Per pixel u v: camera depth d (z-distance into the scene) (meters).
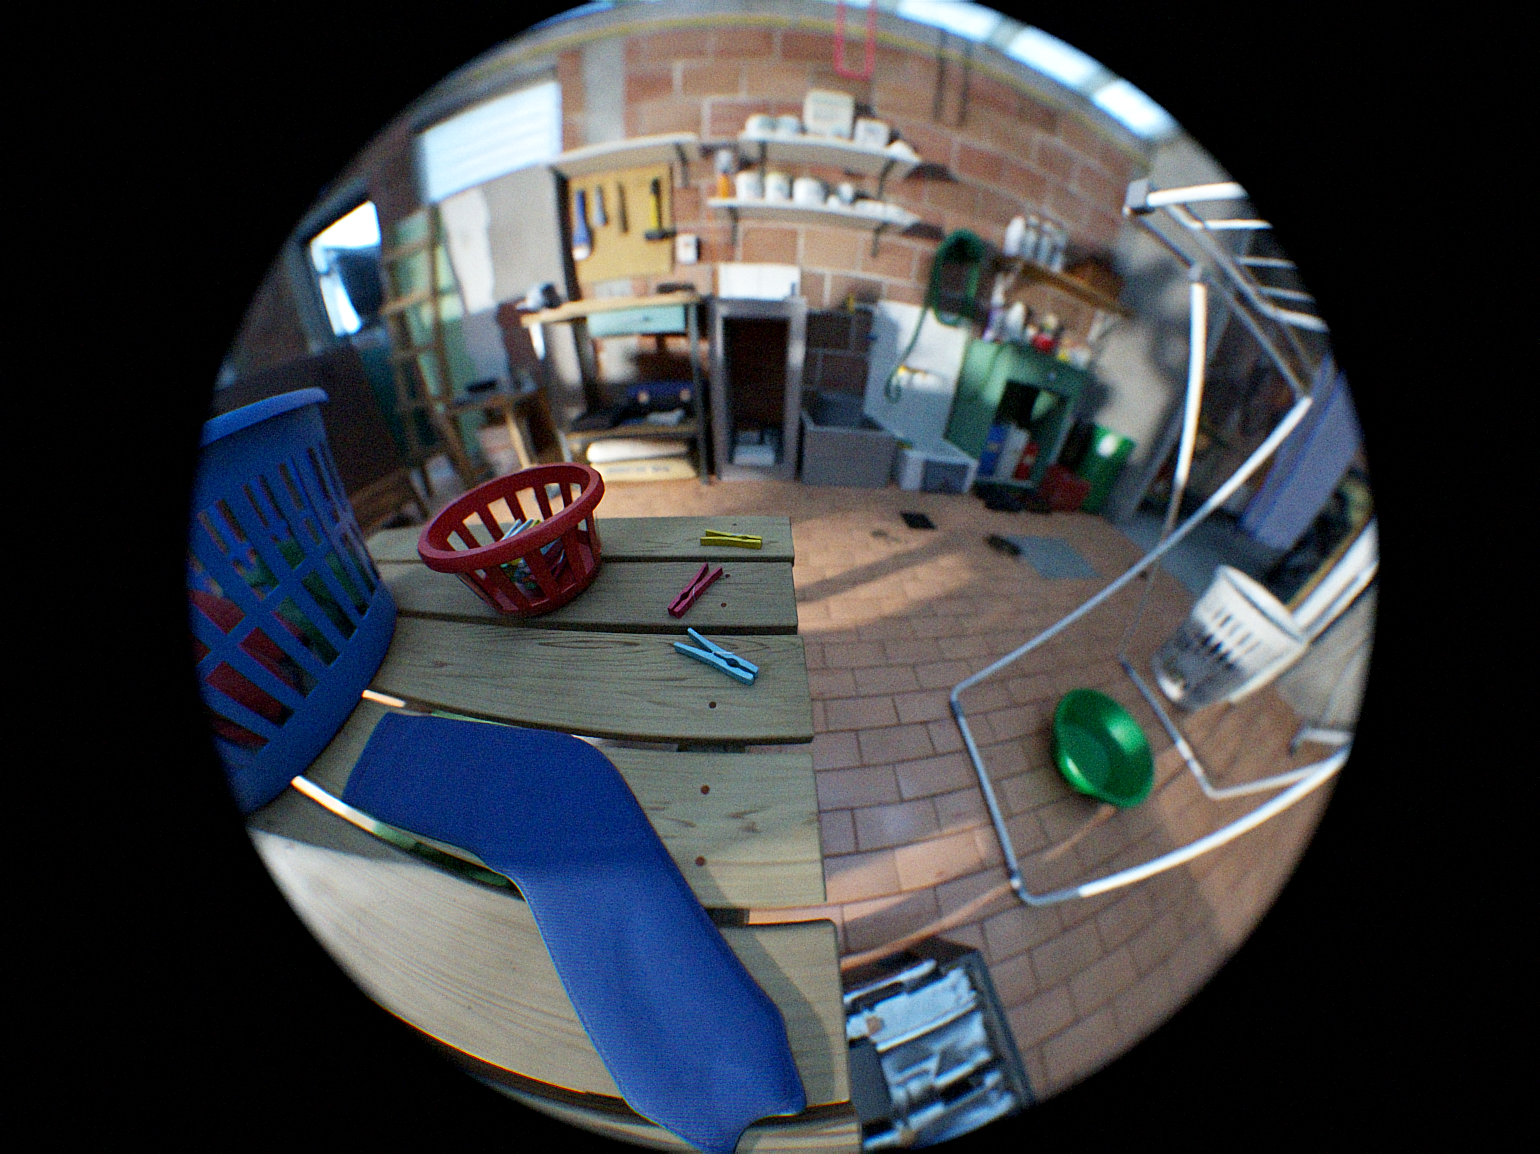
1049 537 1.352
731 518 0.414
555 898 0.105
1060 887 0.346
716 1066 0.056
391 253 0.698
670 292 1.286
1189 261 0.148
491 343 1.263
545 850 0.122
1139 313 1.088
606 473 1.467
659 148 0.743
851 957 0.312
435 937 0.068
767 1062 0.058
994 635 0.851
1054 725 0.532
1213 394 1.438
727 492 1.481
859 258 1.224
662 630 0.275
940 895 0.377
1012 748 0.583
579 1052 0.050
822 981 0.091
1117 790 0.436
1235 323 1.004
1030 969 0.251
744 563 0.342
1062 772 0.505
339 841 0.078
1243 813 0.307
